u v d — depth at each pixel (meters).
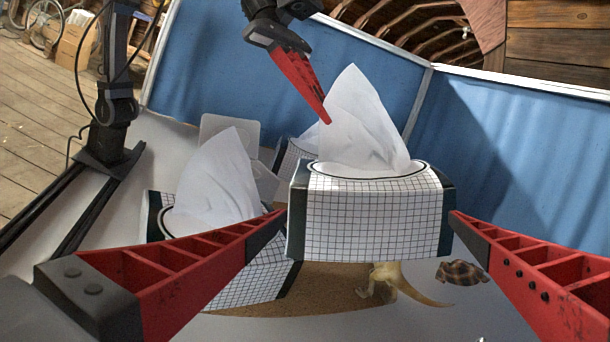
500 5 1.229
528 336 0.205
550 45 0.898
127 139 0.552
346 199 0.230
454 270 0.411
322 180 0.255
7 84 1.111
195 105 0.856
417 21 3.701
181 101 0.833
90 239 0.226
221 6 0.874
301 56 0.389
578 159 0.450
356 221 0.223
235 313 0.226
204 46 0.856
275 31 0.339
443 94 1.055
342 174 0.271
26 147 0.819
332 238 0.218
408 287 0.279
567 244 0.358
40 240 0.167
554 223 0.425
